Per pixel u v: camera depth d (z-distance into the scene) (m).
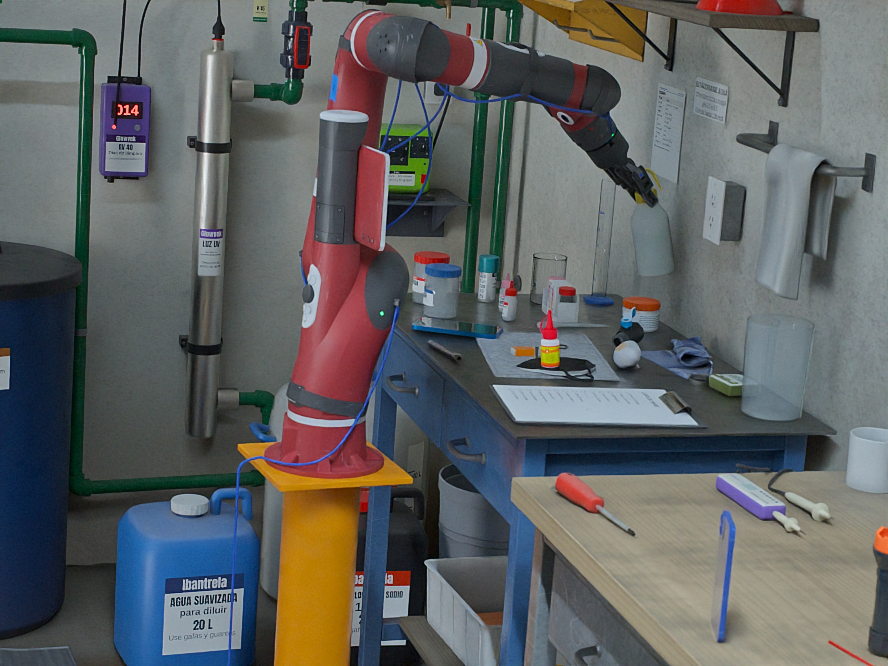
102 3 4.614
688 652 2.362
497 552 4.353
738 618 2.480
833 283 3.338
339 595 3.533
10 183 4.655
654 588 2.563
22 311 4.264
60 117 4.650
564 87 3.557
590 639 2.756
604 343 3.769
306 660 3.545
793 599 2.560
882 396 3.180
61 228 4.712
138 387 4.856
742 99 3.677
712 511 2.889
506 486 3.271
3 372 4.269
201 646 4.264
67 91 4.640
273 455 3.503
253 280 4.871
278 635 3.575
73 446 4.704
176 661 4.253
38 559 4.444
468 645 3.896
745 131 3.665
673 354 3.718
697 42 3.871
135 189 4.738
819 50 3.387
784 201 3.307
